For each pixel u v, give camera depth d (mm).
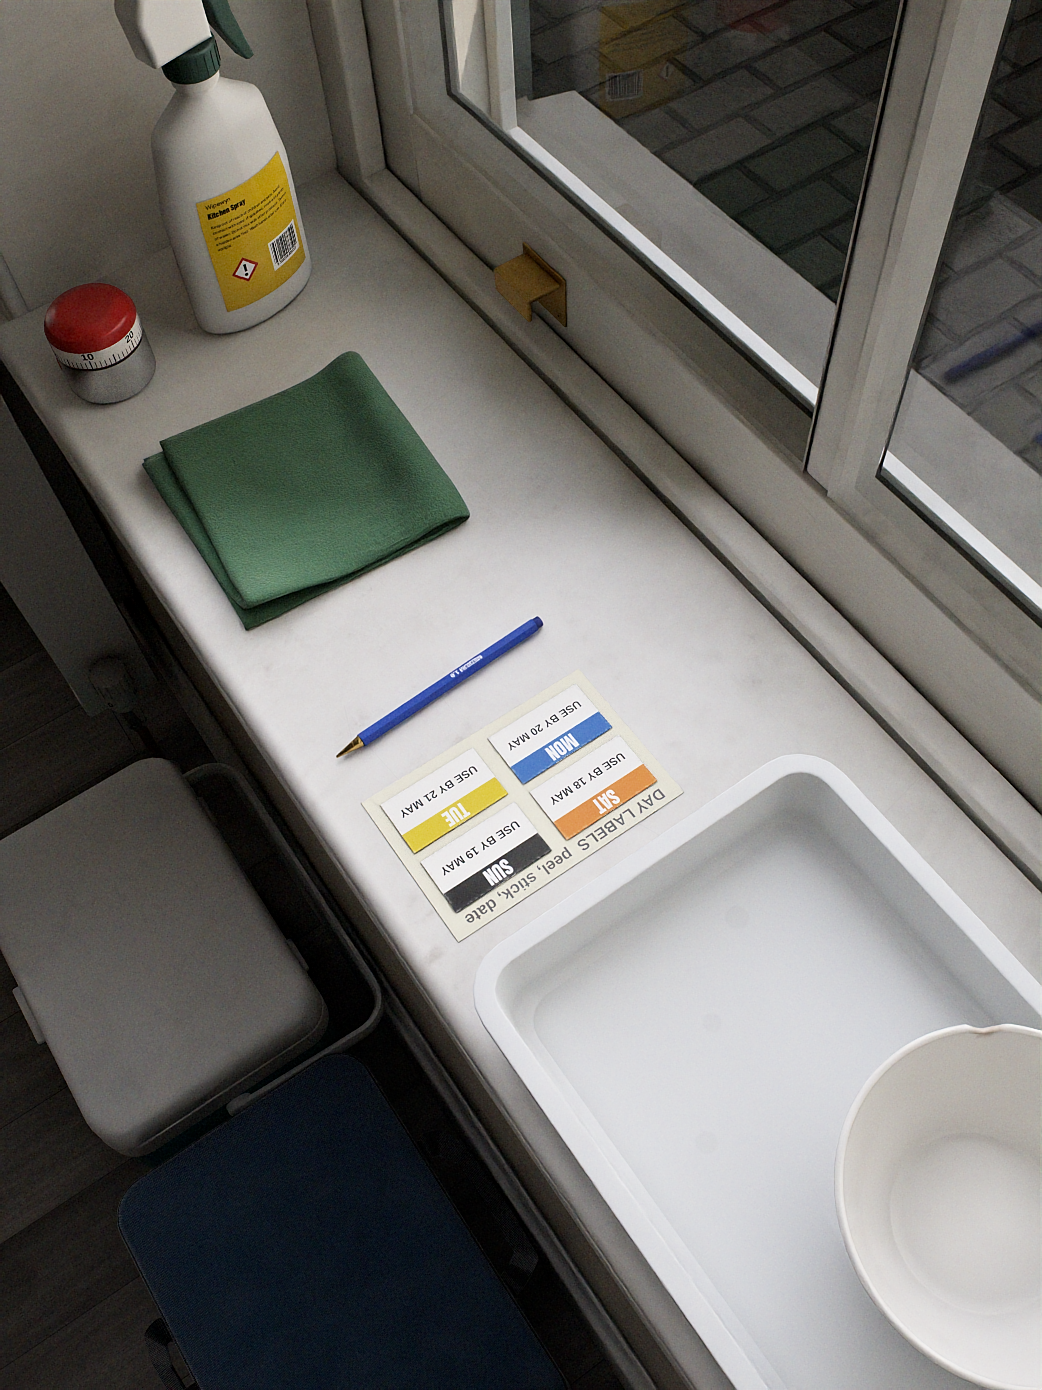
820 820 683
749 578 770
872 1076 556
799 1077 626
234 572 783
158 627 1668
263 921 1326
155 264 953
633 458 819
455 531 811
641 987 653
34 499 1358
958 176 528
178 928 1324
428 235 923
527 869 691
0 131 824
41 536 1401
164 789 1408
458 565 798
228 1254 1182
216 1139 1241
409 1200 1203
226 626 782
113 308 841
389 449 824
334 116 954
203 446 839
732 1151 610
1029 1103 584
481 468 837
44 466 1471
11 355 913
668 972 656
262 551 794
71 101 838
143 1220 1204
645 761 722
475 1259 1177
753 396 731
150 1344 1194
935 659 689
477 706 745
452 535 810
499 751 727
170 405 878
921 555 671
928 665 698
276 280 894
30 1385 1411
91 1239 1489
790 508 735
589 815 705
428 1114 1549
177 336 912
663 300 773
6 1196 1518
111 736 1839
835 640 732
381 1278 1166
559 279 824
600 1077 631
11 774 1814
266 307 903
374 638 773
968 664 665
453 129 870
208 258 848
